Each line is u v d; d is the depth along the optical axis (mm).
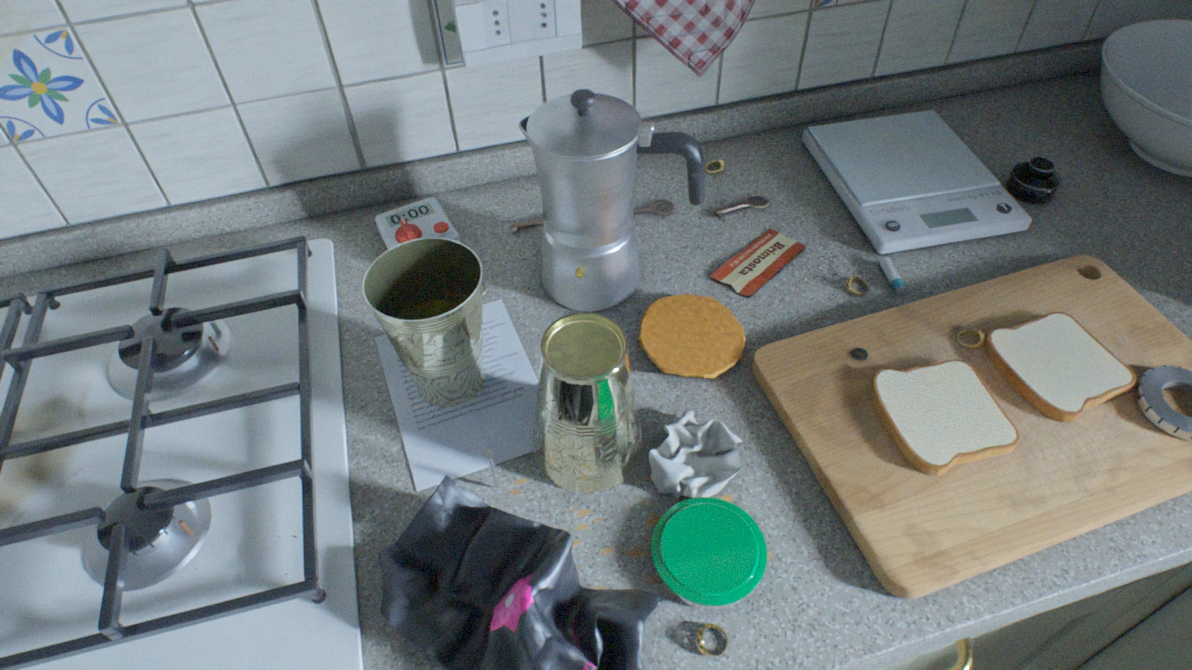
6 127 680
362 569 558
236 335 712
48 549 569
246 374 680
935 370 629
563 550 503
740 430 631
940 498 563
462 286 634
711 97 870
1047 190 799
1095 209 806
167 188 769
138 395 612
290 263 777
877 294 731
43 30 634
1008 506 557
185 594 543
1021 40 933
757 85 875
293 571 553
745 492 592
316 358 690
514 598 488
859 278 738
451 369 610
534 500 593
